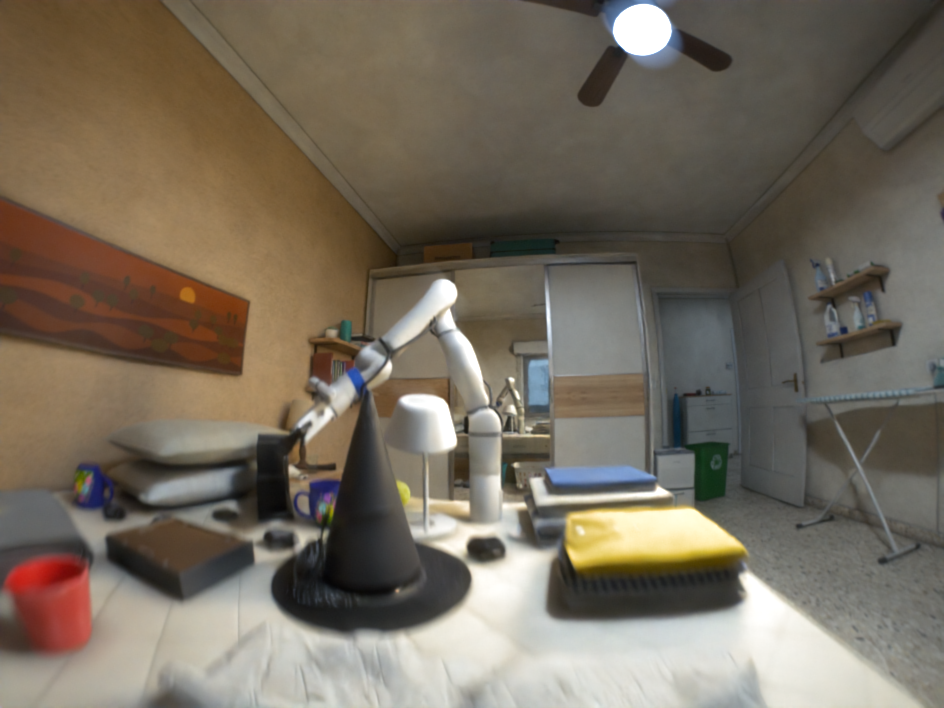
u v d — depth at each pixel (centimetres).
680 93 140.8
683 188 231.9
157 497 62.8
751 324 257.4
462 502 111.4
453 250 303.5
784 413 207.9
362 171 229.3
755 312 249.3
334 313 242.9
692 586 38.7
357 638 32.8
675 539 44.7
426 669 30.6
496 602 47.8
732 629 29.6
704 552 38.6
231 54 107.6
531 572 58.4
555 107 169.1
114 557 35.6
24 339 48.3
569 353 258.6
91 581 27.6
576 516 65.2
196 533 51.2
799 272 192.1
